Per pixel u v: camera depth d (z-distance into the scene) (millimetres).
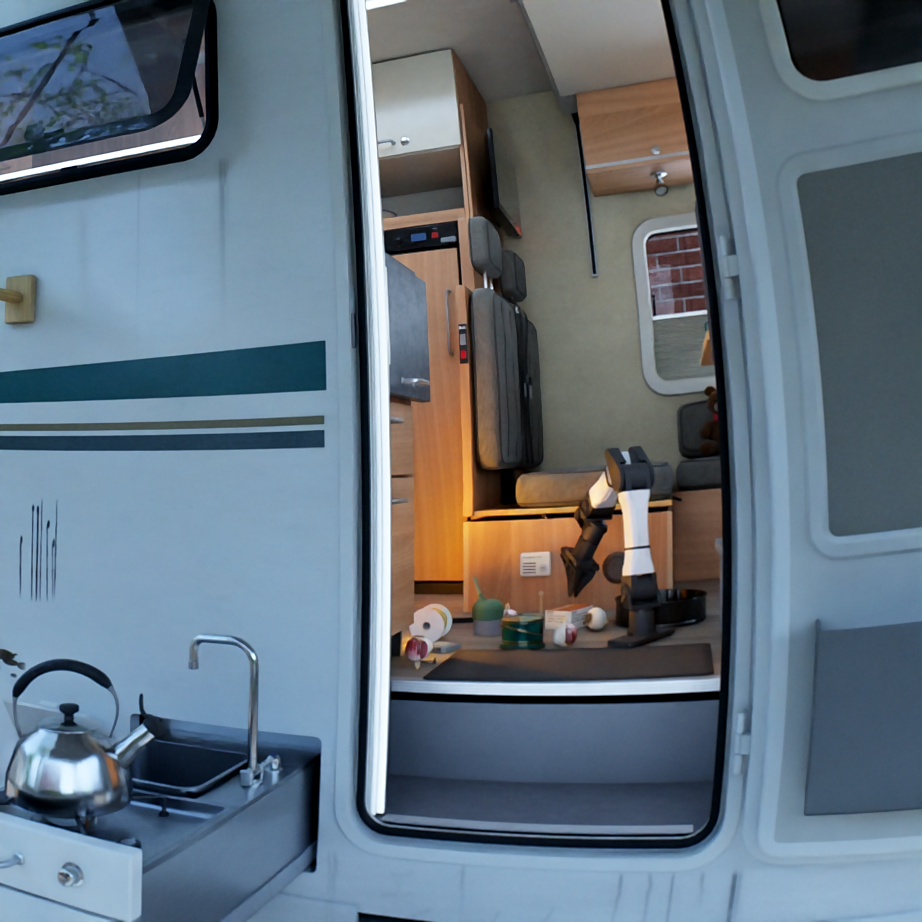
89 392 1866
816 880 945
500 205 3187
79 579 1777
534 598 2415
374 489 1559
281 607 1549
